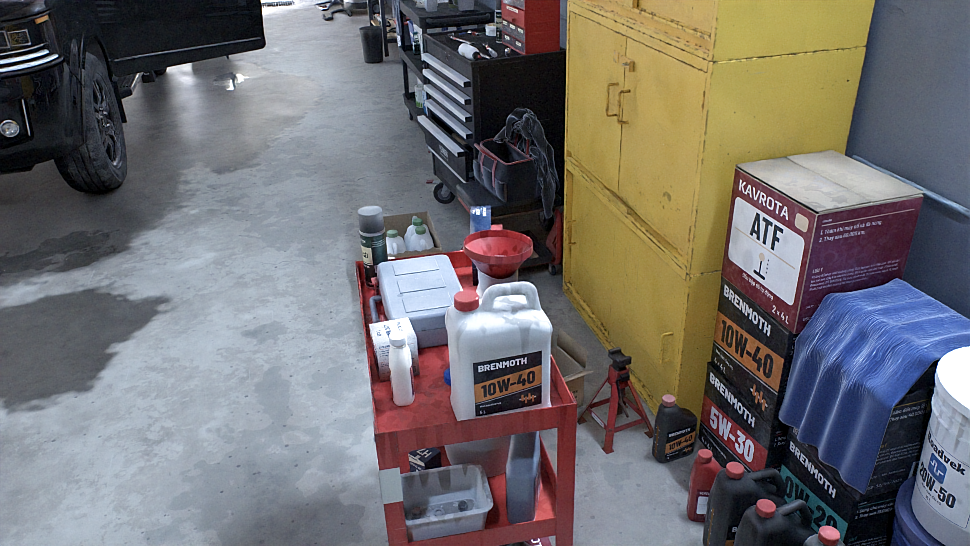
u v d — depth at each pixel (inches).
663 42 84.17
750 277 81.05
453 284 71.62
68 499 92.25
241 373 113.86
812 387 75.32
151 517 89.25
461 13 182.09
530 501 63.59
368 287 78.37
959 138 71.00
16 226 163.89
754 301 81.10
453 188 154.69
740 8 73.51
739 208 80.82
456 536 61.97
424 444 56.86
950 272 74.39
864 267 74.29
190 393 109.97
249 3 209.82
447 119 144.40
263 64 288.02
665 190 89.31
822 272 72.93
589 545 83.50
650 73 88.40
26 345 122.57
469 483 67.10
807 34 76.67
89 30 168.16
